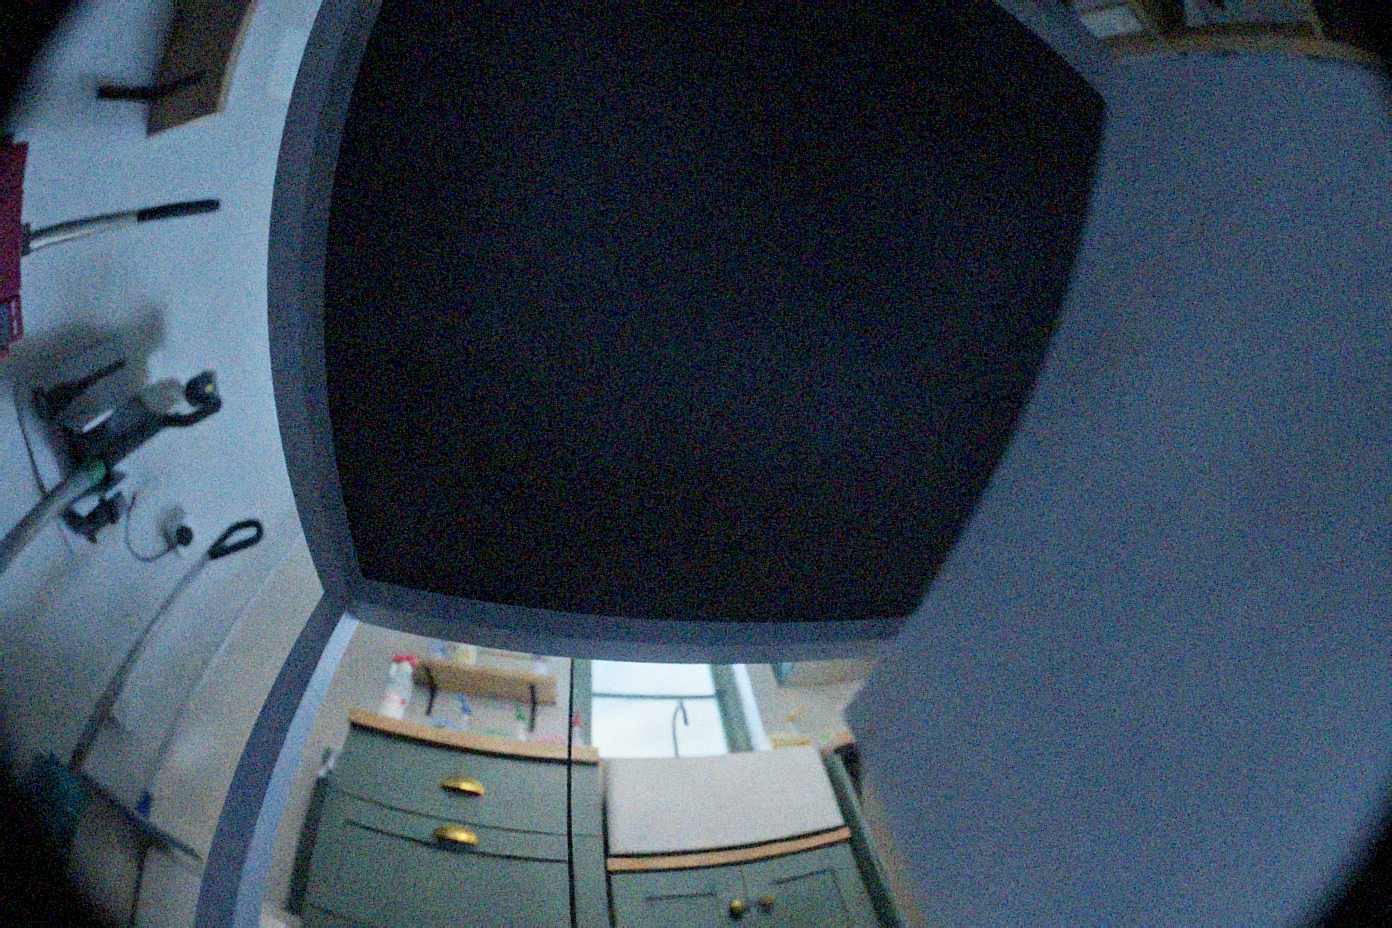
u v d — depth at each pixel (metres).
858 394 0.454
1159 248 0.076
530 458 0.424
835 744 1.000
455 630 0.458
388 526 0.428
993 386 0.481
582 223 0.334
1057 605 0.105
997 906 0.072
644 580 0.521
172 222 0.366
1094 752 0.074
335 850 0.404
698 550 0.513
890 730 0.162
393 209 0.290
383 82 0.229
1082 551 0.100
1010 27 0.269
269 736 0.220
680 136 0.313
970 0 0.254
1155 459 0.080
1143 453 0.084
